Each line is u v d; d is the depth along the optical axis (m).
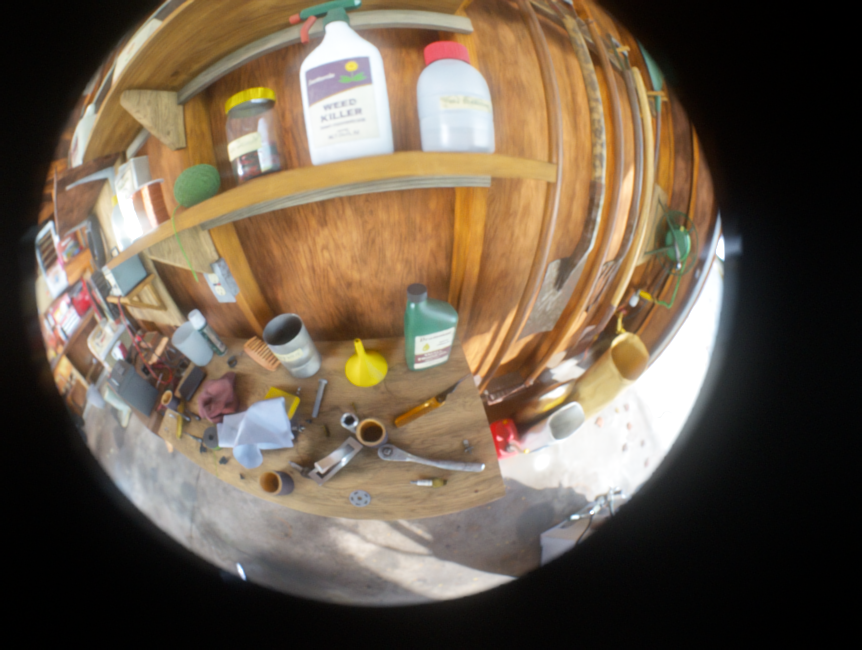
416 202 0.424
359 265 0.505
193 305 0.588
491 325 0.658
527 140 0.329
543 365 0.536
